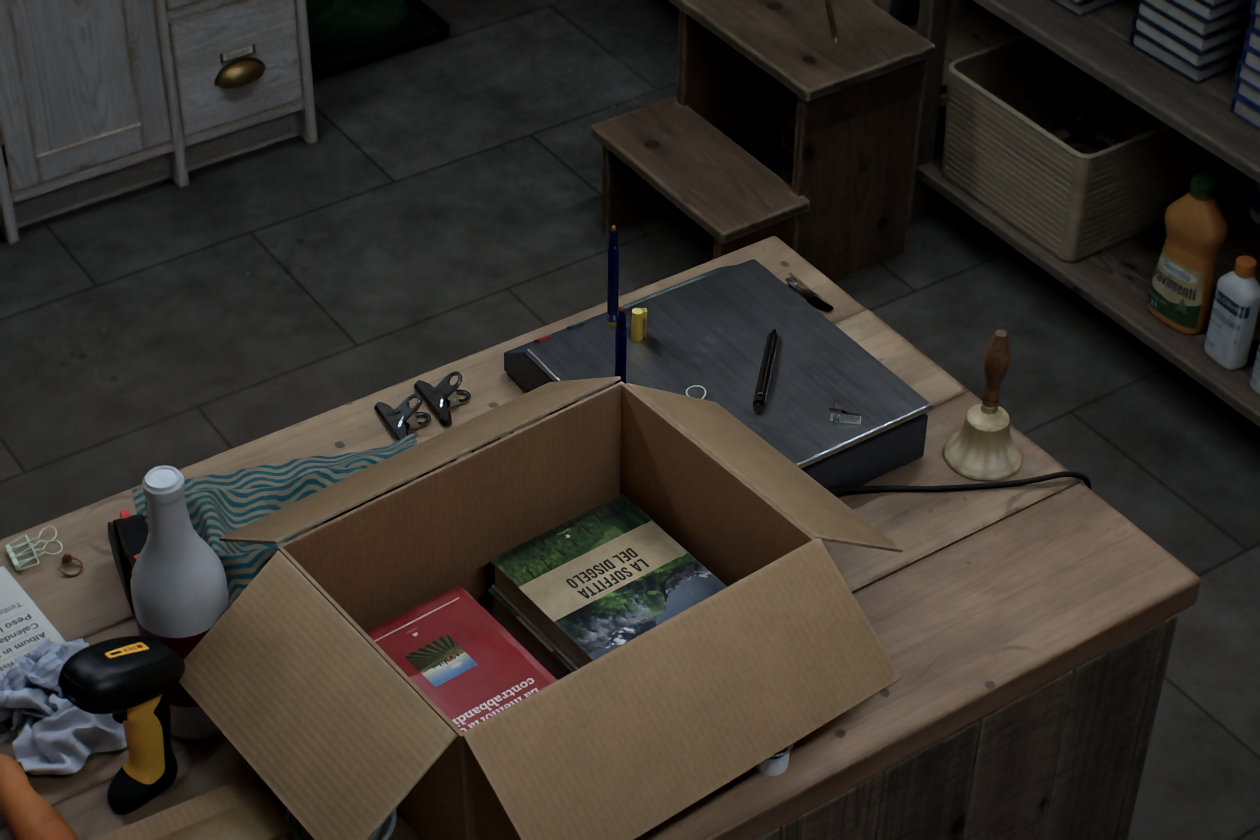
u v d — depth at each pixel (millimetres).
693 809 2014
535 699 1850
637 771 1861
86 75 4035
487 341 3922
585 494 2223
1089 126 4161
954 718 2119
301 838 1966
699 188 3897
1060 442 3733
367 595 2094
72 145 4090
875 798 2116
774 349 2393
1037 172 3878
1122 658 2246
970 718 2136
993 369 2304
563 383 2250
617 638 2067
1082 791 2353
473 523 2137
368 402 2444
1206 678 3326
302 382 3829
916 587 2235
